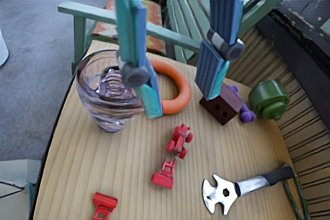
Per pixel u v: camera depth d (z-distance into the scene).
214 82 0.113
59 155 0.193
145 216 0.193
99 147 0.220
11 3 1.233
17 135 0.719
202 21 0.620
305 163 0.377
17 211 0.417
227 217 0.230
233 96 0.321
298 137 0.411
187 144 0.278
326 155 0.325
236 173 0.283
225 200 0.239
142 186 0.214
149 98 0.103
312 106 0.381
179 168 0.248
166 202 0.213
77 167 0.195
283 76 0.487
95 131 0.230
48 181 0.172
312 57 0.367
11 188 0.443
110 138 0.233
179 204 0.217
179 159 0.257
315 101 0.359
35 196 0.171
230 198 0.243
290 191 0.297
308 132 0.383
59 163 0.188
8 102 0.779
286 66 0.475
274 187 0.301
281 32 0.478
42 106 0.857
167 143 0.265
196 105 0.340
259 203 0.266
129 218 0.185
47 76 0.971
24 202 0.440
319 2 0.349
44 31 1.180
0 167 0.502
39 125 0.796
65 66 1.070
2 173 0.495
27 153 0.700
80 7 0.412
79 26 0.456
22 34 1.075
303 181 0.371
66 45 1.182
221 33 0.086
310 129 0.379
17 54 0.963
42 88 0.914
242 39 0.708
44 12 1.321
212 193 0.240
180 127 0.252
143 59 0.076
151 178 0.221
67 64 1.085
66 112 0.227
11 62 0.912
